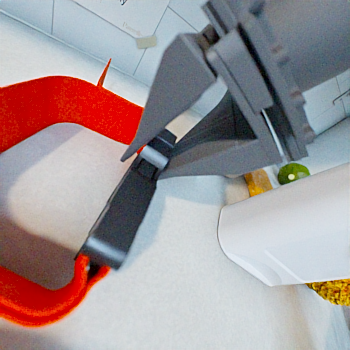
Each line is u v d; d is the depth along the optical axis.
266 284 0.152
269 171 0.438
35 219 0.080
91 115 0.131
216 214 0.179
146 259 0.105
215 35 0.073
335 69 0.051
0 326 0.050
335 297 0.152
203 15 0.200
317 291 0.173
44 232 0.079
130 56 0.241
